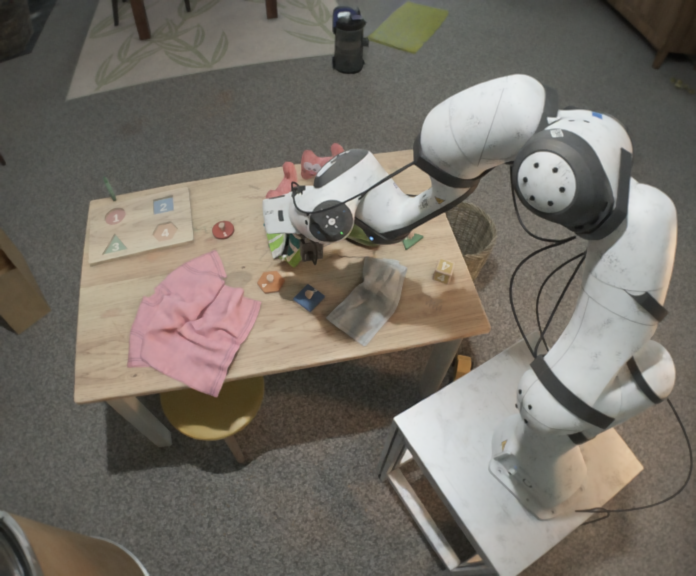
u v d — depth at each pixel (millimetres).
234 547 1317
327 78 2454
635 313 553
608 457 949
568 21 2939
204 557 1297
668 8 2387
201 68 2500
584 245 1919
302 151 2157
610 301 562
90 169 2098
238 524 1354
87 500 1359
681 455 1459
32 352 1615
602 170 493
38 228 1916
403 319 1133
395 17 2818
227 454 1464
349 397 1573
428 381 1445
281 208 905
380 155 1412
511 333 1704
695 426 1512
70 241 1880
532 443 819
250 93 2381
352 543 1335
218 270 1187
